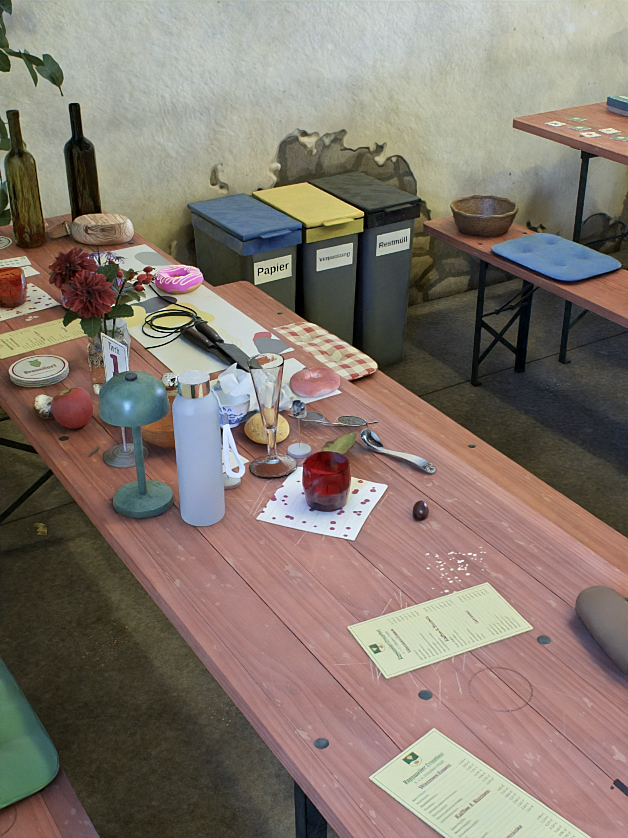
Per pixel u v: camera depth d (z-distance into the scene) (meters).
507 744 1.230
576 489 3.100
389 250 3.567
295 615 1.429
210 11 3.334
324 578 1.497
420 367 3.780
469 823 1.132
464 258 4.278
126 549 1.561
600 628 1.353
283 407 1.901
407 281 3.670
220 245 3.402
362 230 3.456
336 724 1.260
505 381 3.681
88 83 3.230
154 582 1.494
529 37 4.003
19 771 1.552
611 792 1.168
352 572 1.508
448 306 4.233
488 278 4.386
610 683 1.313
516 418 3.460
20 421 1.899
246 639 1.390
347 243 3.453
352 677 1.327
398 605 1.444
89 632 2.588
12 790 1.529
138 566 1.526
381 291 3.627
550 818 1.137
